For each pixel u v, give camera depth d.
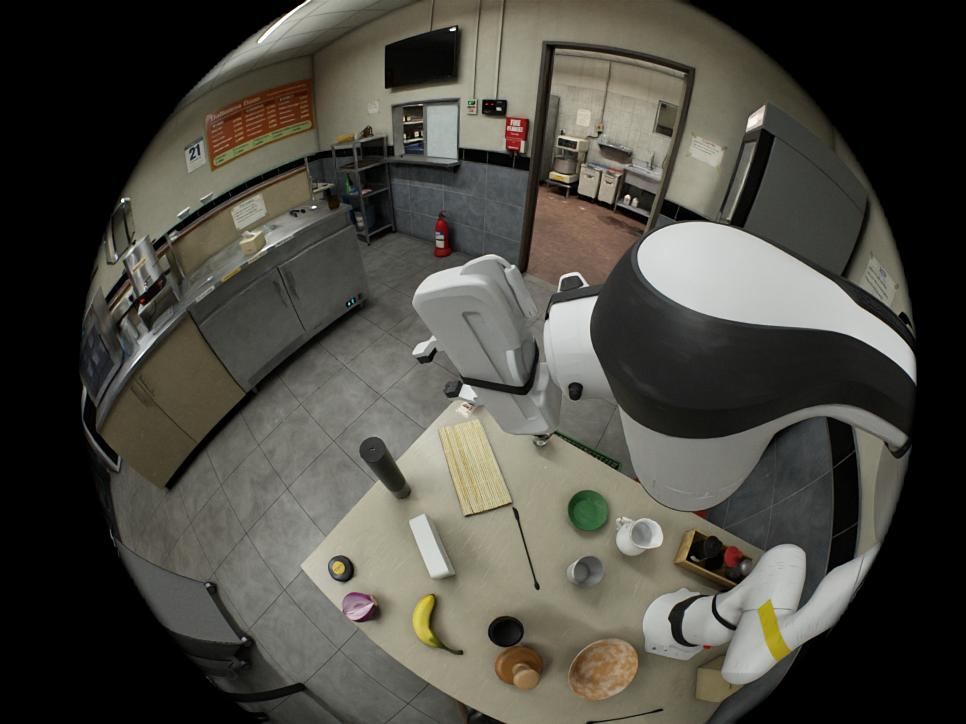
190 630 0.310
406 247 2.898
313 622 0.861
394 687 0.725
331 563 0.515
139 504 0.825
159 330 0.812
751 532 0.752
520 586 0.541
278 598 0.889
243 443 1.389
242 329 1.296
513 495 0.681
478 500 0.662
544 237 3.207
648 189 3.572
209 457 1.273
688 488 0.125
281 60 1.290
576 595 0.526
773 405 0.061
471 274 0.218
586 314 0.211
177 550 0.804
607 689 0.340
